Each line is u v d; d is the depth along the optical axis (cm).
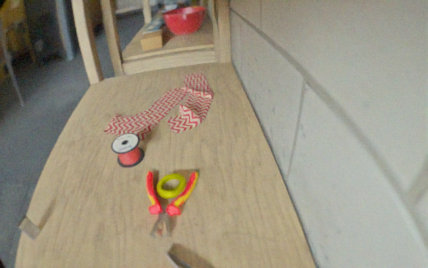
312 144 31.9
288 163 43.6
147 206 41.0
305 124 33.6
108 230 36.3
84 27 71.1
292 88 36.8
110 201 41.5
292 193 43.0
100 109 69.2
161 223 36.7
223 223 38.3
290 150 41.7
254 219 38.6
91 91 80.8
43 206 38.6
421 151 12.3
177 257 33.1
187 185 43.1
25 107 128.0
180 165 49.3
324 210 29.3
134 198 42.4
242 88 74.5
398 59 13.4
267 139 56.7
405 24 11.4
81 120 64.9
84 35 73.2
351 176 22.5
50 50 200.0
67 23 183.9
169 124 60.5
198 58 111.3
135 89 78.2
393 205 15.4
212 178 46.3
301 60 31.3
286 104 40.8
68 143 56.1
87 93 79.8
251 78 64.7
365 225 19.6
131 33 253.4
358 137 21.0
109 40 94.6
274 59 43.1
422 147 12.2
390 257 14.8
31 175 74.9
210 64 91.4
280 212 39.4
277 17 36.7
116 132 58.7
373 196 18.5
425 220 11.3
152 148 53.7
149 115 64.2
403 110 13.9
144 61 107.1
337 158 25.3
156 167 48.9
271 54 44.3
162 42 119.8
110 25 90.1
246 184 44.8
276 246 34.2
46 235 33.0
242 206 40.9
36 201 39.4
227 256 33.3
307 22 26.9
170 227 37.6
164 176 46.9
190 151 52.6
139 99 72.3
